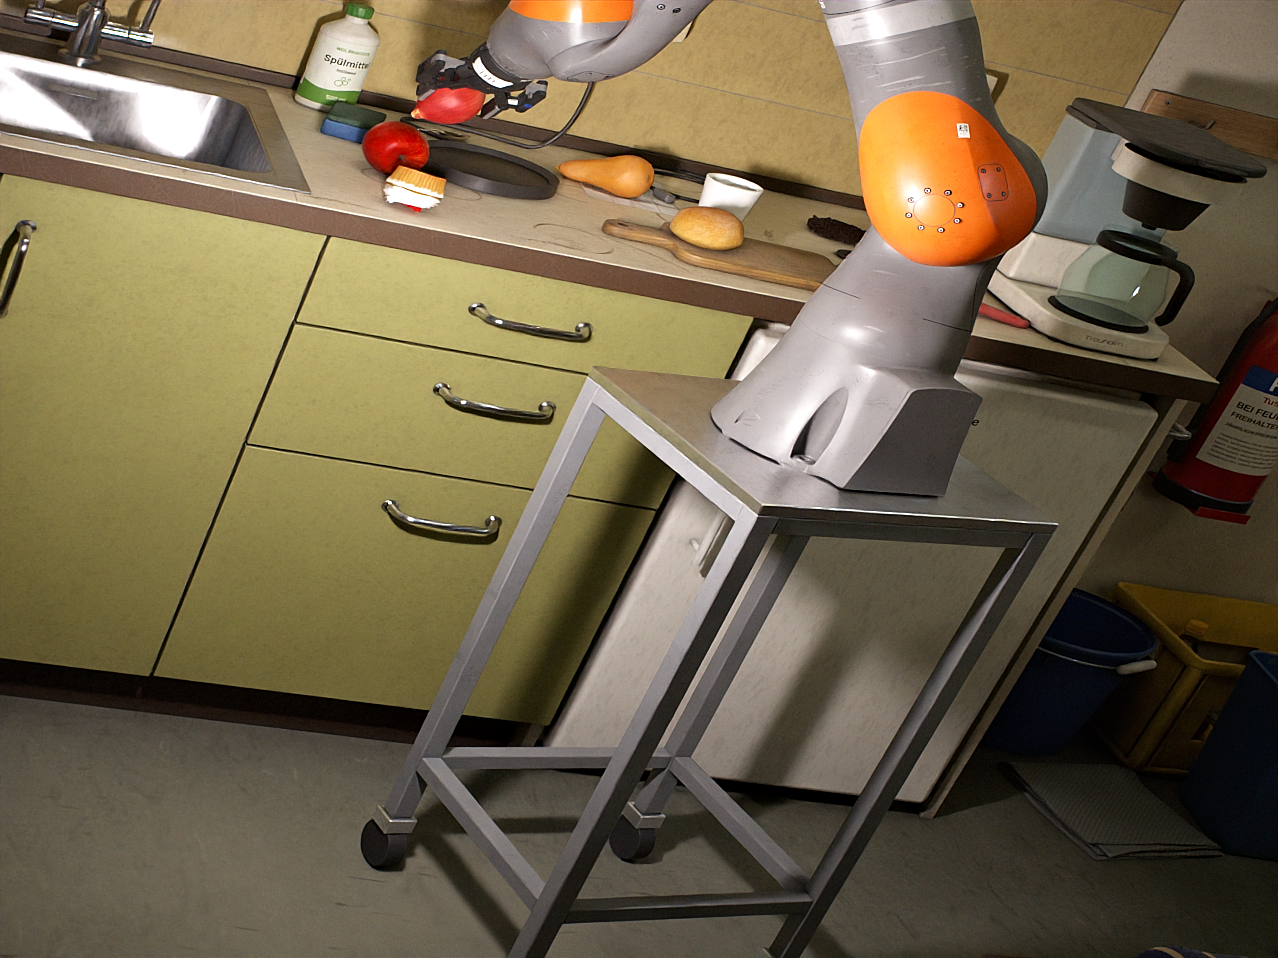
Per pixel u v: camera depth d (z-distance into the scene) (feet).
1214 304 12.144
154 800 9.502
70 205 8.615
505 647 10.129
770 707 10.612
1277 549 13.147
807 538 9.374
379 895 9.297
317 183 9.046
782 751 10.771
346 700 10.347
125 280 8.824
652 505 9.880
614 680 10.343
